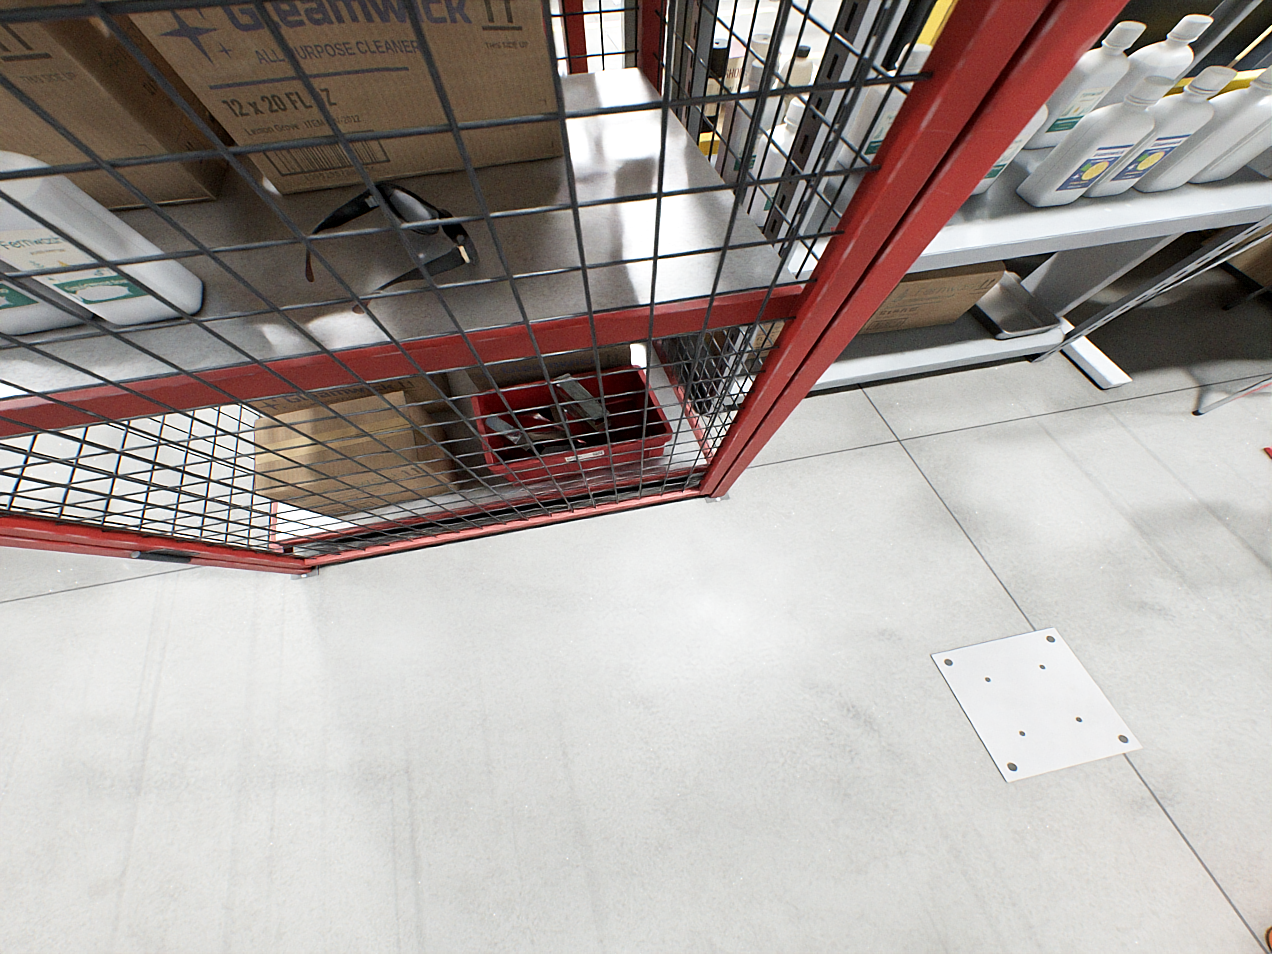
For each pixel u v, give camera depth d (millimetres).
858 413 1171
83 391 379
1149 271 1420
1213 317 1323
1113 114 628
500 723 842
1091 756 805
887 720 838
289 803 787
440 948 697
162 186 482
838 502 1051
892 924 706
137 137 436
